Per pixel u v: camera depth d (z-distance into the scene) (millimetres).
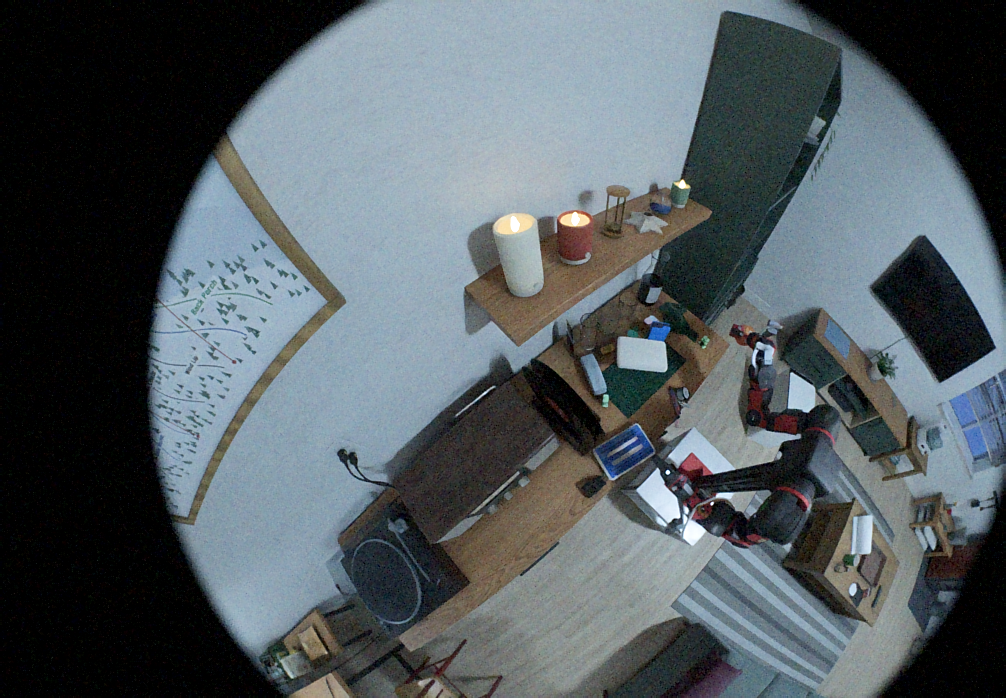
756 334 709
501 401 674
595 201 591
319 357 316
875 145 498
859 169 711
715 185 683
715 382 1862
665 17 184
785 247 1604
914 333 918
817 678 653
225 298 116
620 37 217
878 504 1334
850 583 769
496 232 356
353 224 241
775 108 340
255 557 267
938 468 934
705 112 494
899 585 853
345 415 436
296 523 411
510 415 658
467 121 246
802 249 1488
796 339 1840
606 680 949
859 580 760
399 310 412
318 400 354
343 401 413
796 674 748
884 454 1360
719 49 283
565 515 727
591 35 198
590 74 277
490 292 493
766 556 1289
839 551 886
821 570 890
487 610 1157
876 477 1456
